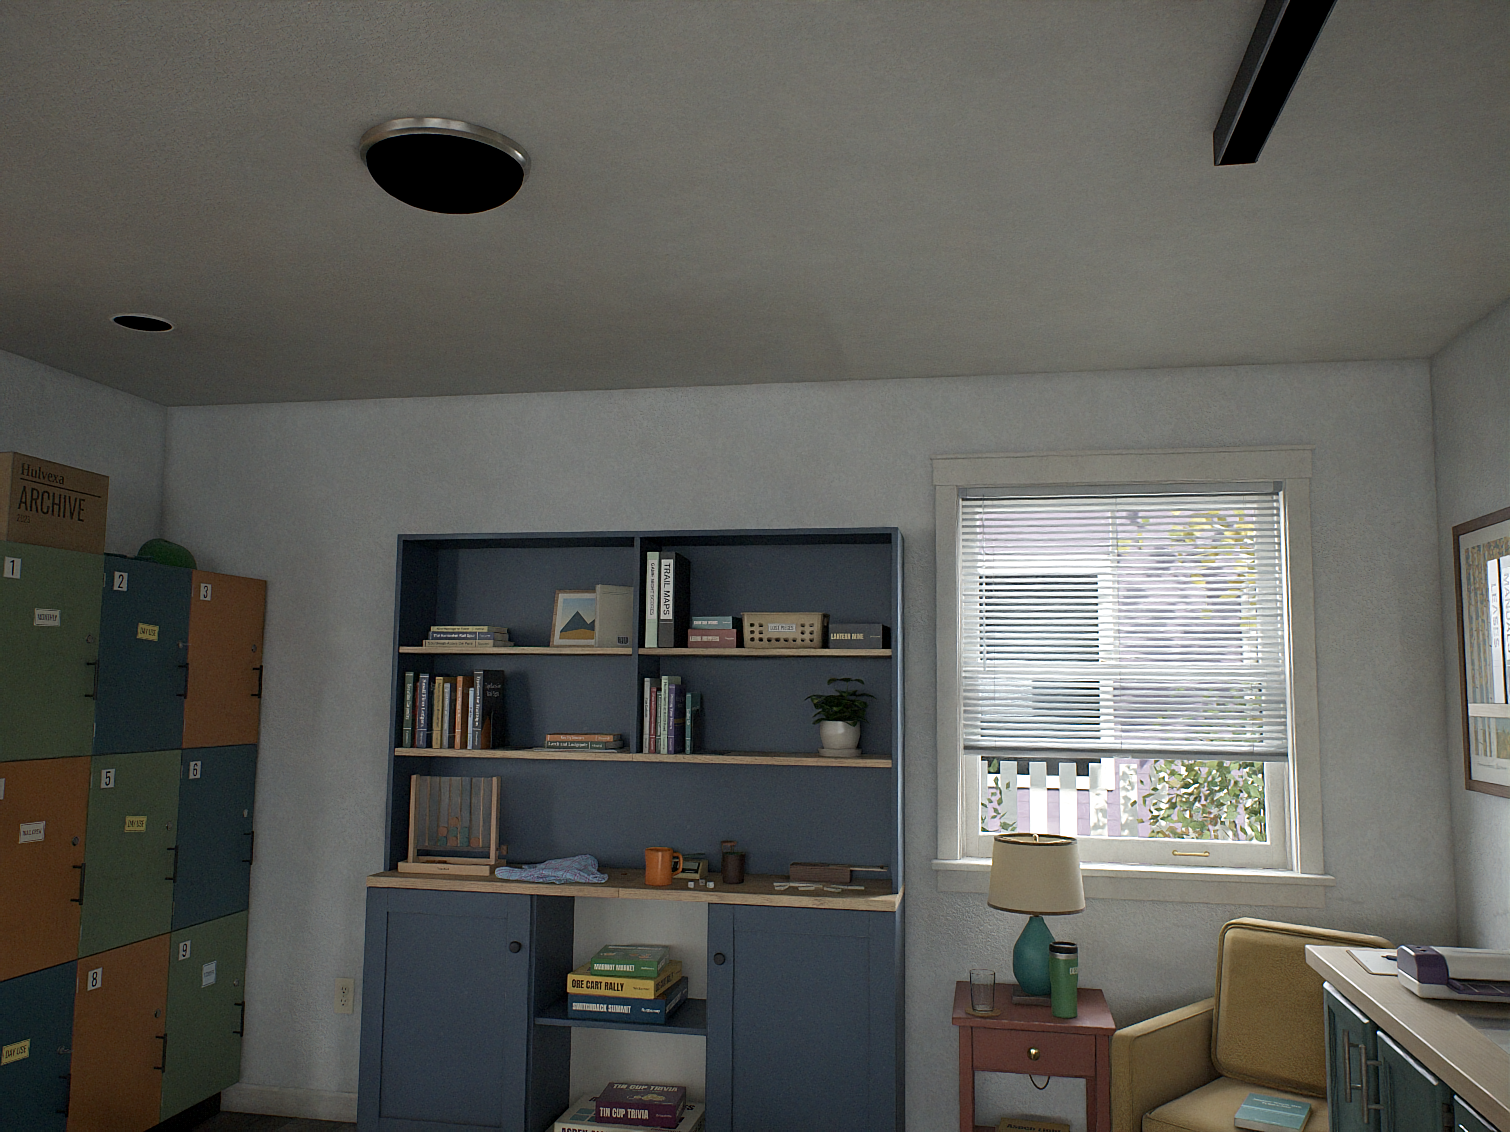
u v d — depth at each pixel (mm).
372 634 4194
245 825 4142
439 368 3863
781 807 3828
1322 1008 3040
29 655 3219
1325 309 3165
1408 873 3476
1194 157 2277
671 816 3895
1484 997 2152
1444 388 3492
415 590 3983
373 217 2618
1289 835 3593
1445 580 3498
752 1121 3396
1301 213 2536
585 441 4113
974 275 2938
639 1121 3543
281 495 4320
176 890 3789
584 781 3965
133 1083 3592
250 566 4315
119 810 3545
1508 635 2398
